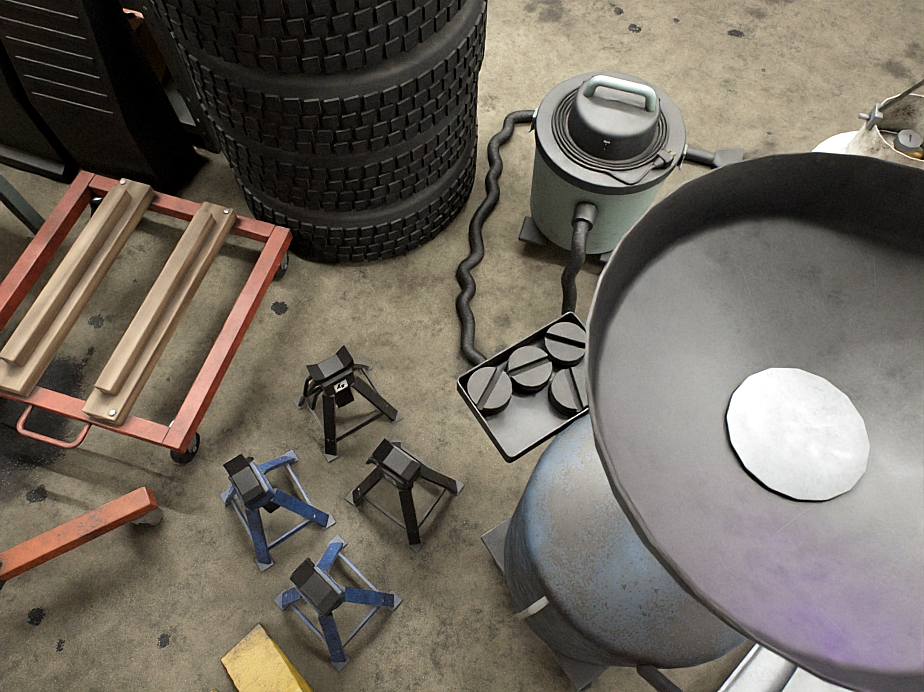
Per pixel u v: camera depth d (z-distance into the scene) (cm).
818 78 216.3
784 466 57.2
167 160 184.4
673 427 56.5
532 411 112.1
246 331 174.9
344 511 156.0
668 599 89.9
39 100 166.5
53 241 169.1
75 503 155.8
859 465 57.4
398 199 168.1
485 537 141.8
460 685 141.5
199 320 176.0
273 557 151.5
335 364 141.8
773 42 222.7
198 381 152.9
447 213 180.7
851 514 55.7
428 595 148.7
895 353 59.9
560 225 169.4
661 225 56.5
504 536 142.0
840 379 61.0
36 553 135.4
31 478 158.0
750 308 61.5
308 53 118.2
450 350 173.8
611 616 91.1
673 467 54.4
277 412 165.8
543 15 226.2
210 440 162.5
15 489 156.9
